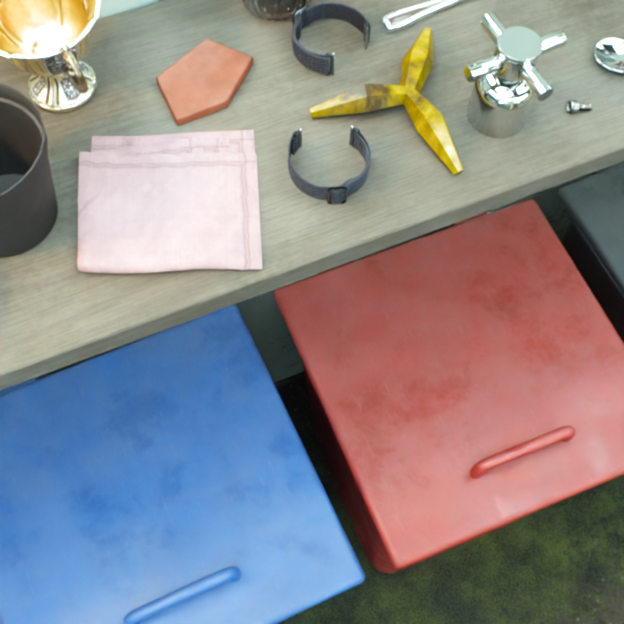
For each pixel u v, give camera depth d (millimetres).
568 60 691
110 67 684
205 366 1077
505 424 1048
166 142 649
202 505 1002
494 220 1173
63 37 648
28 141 599
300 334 1097
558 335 1100
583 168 658
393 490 1012
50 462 1023
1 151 617
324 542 985
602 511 1539
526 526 1526
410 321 1106
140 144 649
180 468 1021
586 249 1219
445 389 1067
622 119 666
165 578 967
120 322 588
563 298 1122
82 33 588
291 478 1017
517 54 591
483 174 643
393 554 981
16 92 562
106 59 687
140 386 1065
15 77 679
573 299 1122
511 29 601
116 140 650
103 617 948
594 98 674
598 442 1039
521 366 1081
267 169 643
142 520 994
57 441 1034
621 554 1507
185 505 1002
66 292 597
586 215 1178
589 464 1027
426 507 1003
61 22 645
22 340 582
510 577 1488
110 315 590
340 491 1497
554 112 668
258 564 974
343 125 661
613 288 1190
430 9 704
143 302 595
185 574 969
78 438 1036
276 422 1047
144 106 668
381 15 710
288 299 1119
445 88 677
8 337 582
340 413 1052
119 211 621
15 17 634
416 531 991
